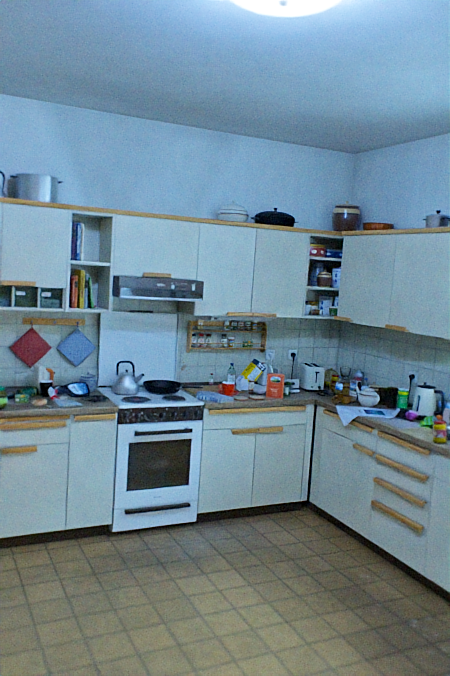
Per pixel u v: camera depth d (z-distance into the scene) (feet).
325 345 17.742
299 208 16.849
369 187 16.800
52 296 14.146
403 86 11.060
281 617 11.004
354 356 17.261
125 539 13.645
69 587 11.549
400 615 11.348
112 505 13.546
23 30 9.557
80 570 12.190
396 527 12.877
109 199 14.660
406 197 15.531
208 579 12.147
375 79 10.760
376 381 16.429
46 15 8.899
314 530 14.766
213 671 9.444
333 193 17.246
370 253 15.032
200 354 16.126
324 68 10.345
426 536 12.131
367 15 8.177
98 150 14.420
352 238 15.659
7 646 9.748
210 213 15.776
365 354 16.841
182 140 15.238
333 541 14.236
